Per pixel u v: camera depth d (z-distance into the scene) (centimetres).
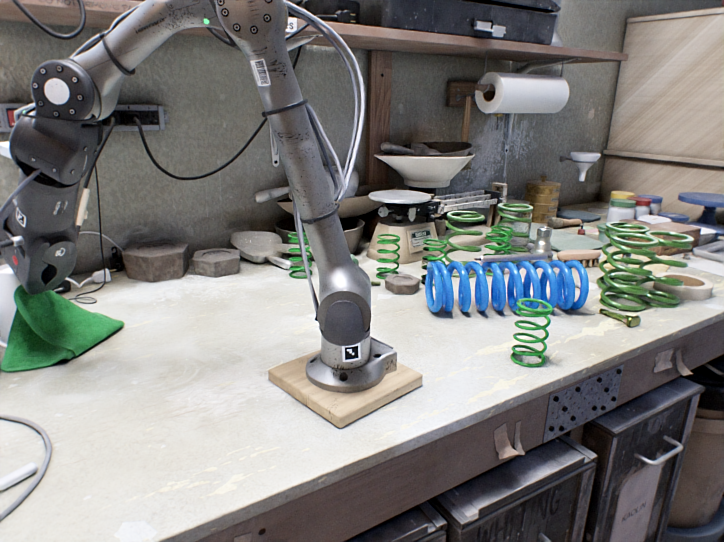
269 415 63.6
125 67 58.0
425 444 61.8
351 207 129.5
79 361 75.4
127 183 112.2
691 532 121.6
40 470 52.7
